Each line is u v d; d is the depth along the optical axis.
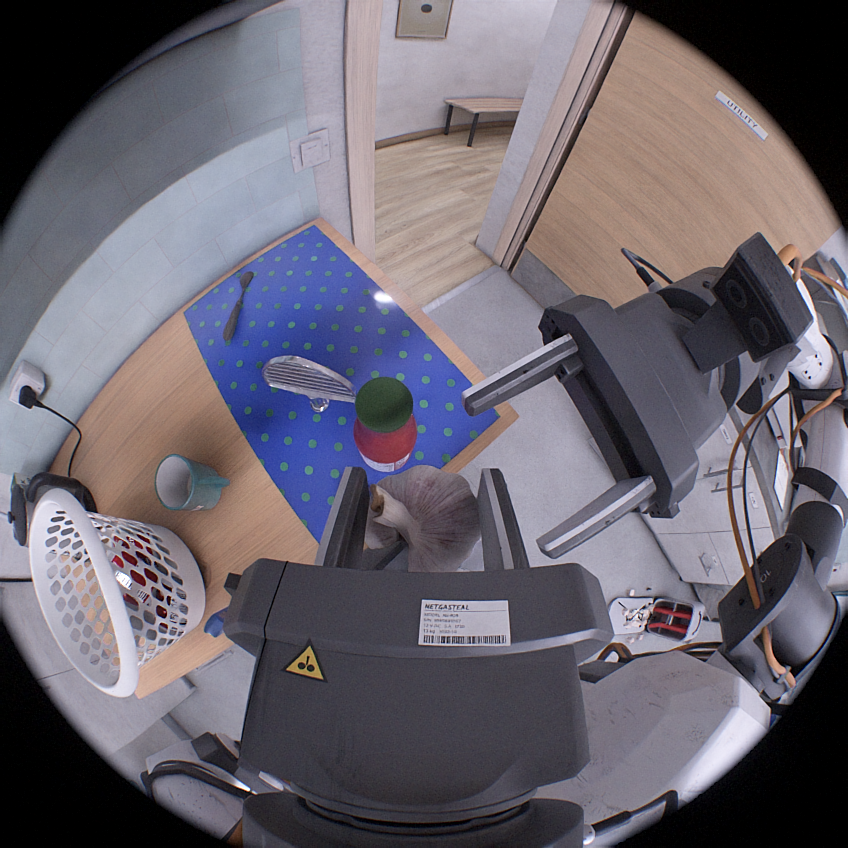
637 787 0.051
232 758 0.101
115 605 0.164
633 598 1.297
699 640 1.235
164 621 0.253
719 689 0.078
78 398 0.408
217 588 0.408
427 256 1.728
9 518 0.142
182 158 0.267
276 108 0.302
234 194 0.417
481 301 1.674
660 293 0.145
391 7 0.620
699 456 0.848
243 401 0.494
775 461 0.607
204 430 0.475
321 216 0.637
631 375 0.122
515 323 1.658
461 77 1.595
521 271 1.637
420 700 0.051
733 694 0.064
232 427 0.482
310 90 0.306
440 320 1.614
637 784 0.054
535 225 1.325
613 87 0.463
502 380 0.144
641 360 0.123
